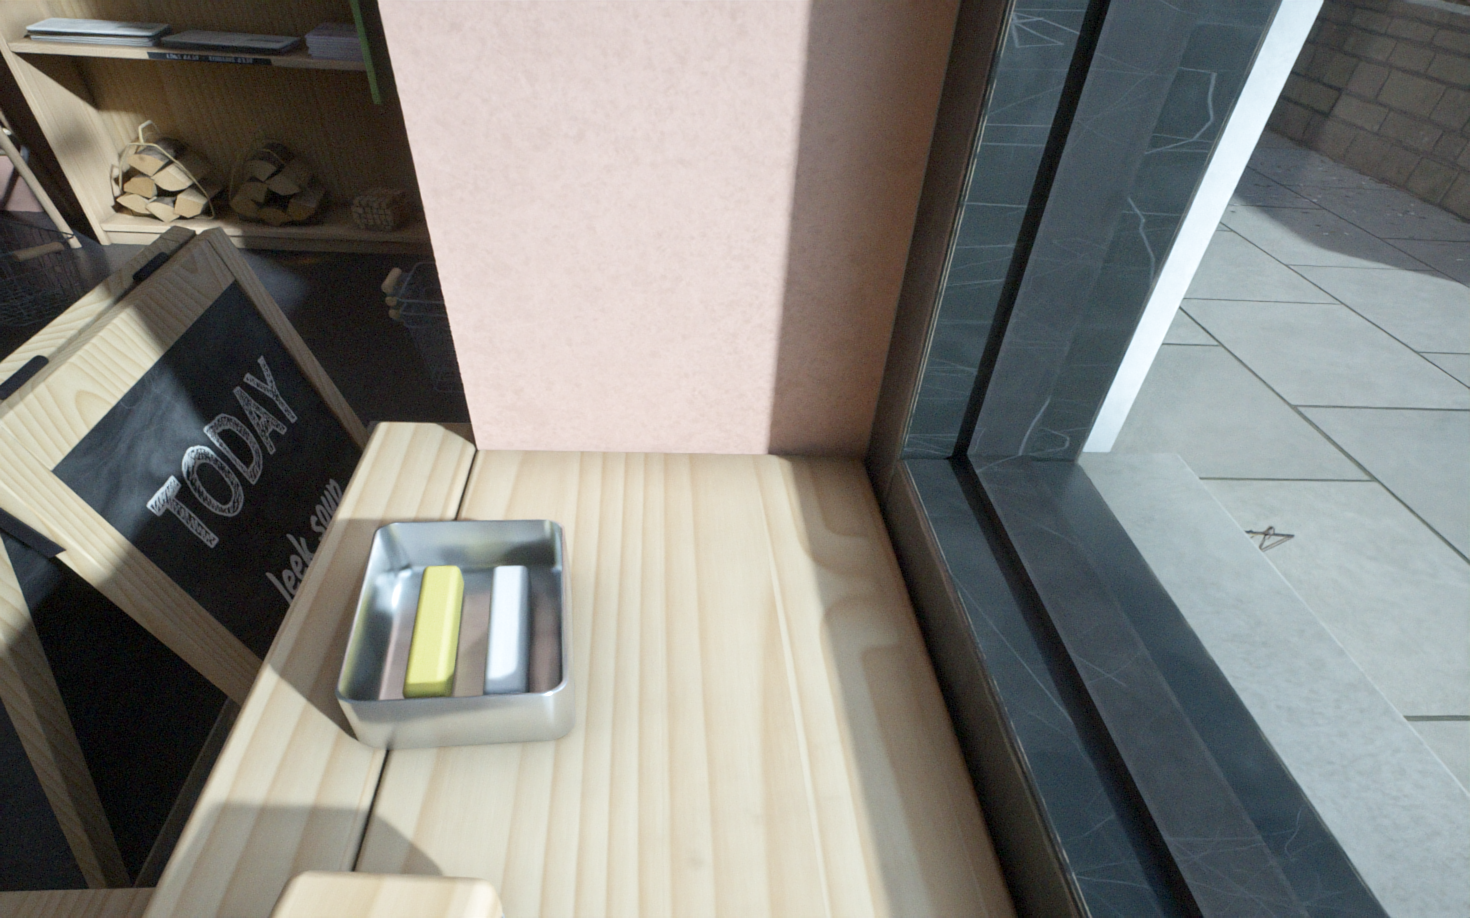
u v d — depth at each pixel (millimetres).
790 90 322
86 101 2729
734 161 340
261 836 264
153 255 750
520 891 255
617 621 346
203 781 1297
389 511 392
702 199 351
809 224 361
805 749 302
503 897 254
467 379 408
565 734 296
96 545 581
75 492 580
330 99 2799
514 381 410
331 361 2321
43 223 2940
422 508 395
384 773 285
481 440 435
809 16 304
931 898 262
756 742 303
